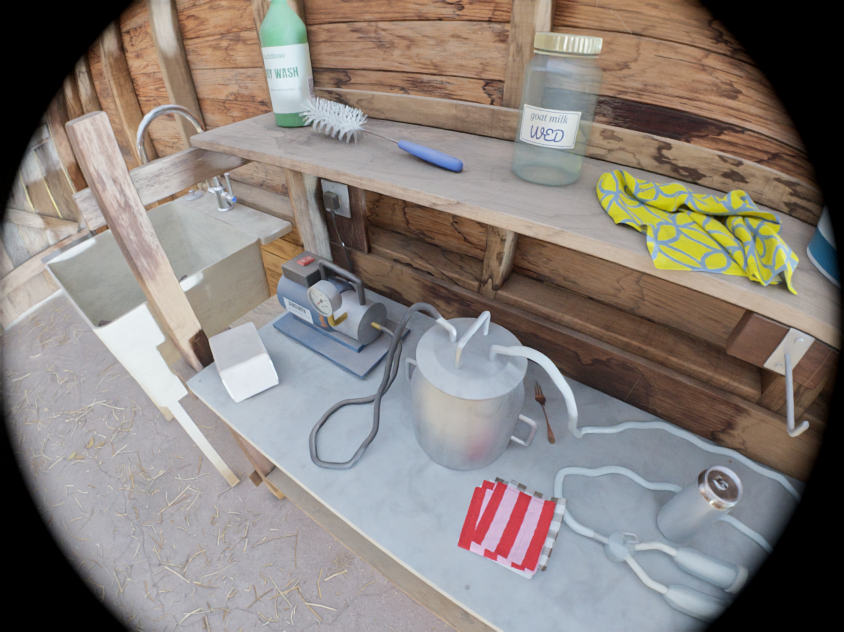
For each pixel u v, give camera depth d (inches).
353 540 40.98
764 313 11.58
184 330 29.91
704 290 12.52
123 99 55.40
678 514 20.02
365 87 32.08
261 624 39.87
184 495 51.78
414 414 25.34
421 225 37.59
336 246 40.21
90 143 19.28
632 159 19.87
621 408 29.23
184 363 33.46
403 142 20.41
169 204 50.28
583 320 29.13
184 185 27.61
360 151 22.13
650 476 24.76
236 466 55.76
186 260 55.39
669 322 28.15
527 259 32.71
